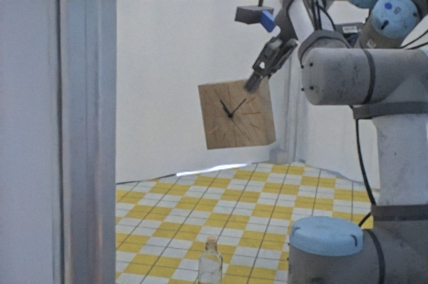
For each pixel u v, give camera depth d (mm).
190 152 1783
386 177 877
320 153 1871
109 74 523
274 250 1304
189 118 1760
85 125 521
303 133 1945
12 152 597
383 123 881
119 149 1664
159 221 1432
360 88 857
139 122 1669
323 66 844
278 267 1229
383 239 842
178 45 1699
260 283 1162
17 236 604
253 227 1419
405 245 841
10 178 626
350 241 807
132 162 1687
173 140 1750
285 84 1886
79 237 539
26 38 514
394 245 838
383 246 835
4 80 608
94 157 541
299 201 1594
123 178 1687
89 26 514
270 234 1384
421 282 842
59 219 554
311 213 1516
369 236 844
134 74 1638
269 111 1211
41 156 520
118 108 1639
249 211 1513
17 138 556
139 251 1275
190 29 1706
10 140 607
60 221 554
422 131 874
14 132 566
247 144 1207
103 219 548
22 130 542
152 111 1680
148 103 1668
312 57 865
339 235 814
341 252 804
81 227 538
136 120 1666
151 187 1654
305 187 1702
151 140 1696
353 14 1725
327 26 915
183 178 1737
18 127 550
